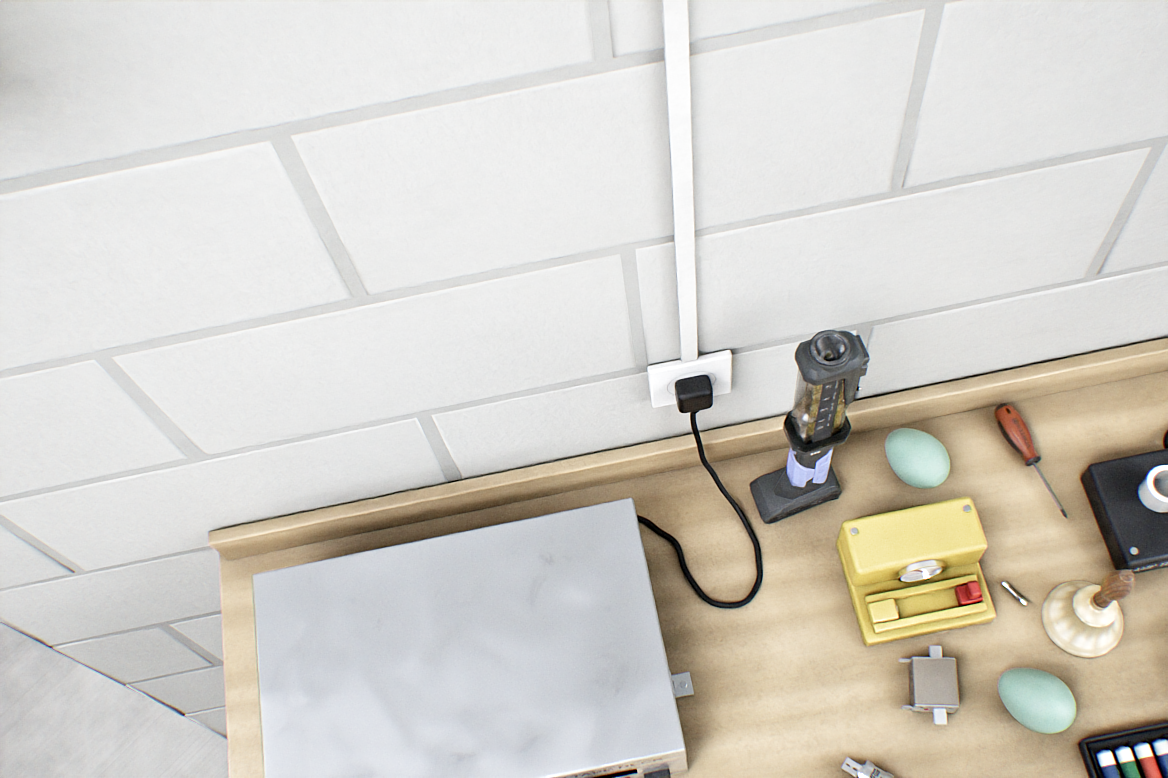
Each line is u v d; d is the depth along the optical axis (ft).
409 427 4.095
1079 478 4.509
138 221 2.881
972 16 2.769
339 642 4.036
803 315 3.885
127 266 3.028
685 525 4.564
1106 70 3.035
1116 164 3.430
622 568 4.060
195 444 3.927
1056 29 2.862
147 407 3.671
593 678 3.912
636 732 3.828
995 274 3.873
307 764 3.874
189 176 2.773
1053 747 4.115
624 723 3.843
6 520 4.179
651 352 3.922
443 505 4.554
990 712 4.181
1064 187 3.488
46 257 2.939
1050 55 2.943
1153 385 4.640
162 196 2.817
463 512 4.649
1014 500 4.494
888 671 4.270
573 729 3.849
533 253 3.299
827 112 2.987
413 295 3.388
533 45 2.604
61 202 2.773
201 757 7.316
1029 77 3.005
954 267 3.785
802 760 4.168
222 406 3.739
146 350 3.392
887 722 4.197
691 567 4.493
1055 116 3.170
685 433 4.545
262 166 2.788
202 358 3.475
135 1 2.308
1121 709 4.148
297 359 3.573
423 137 2.803
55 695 7.559
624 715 3.853
